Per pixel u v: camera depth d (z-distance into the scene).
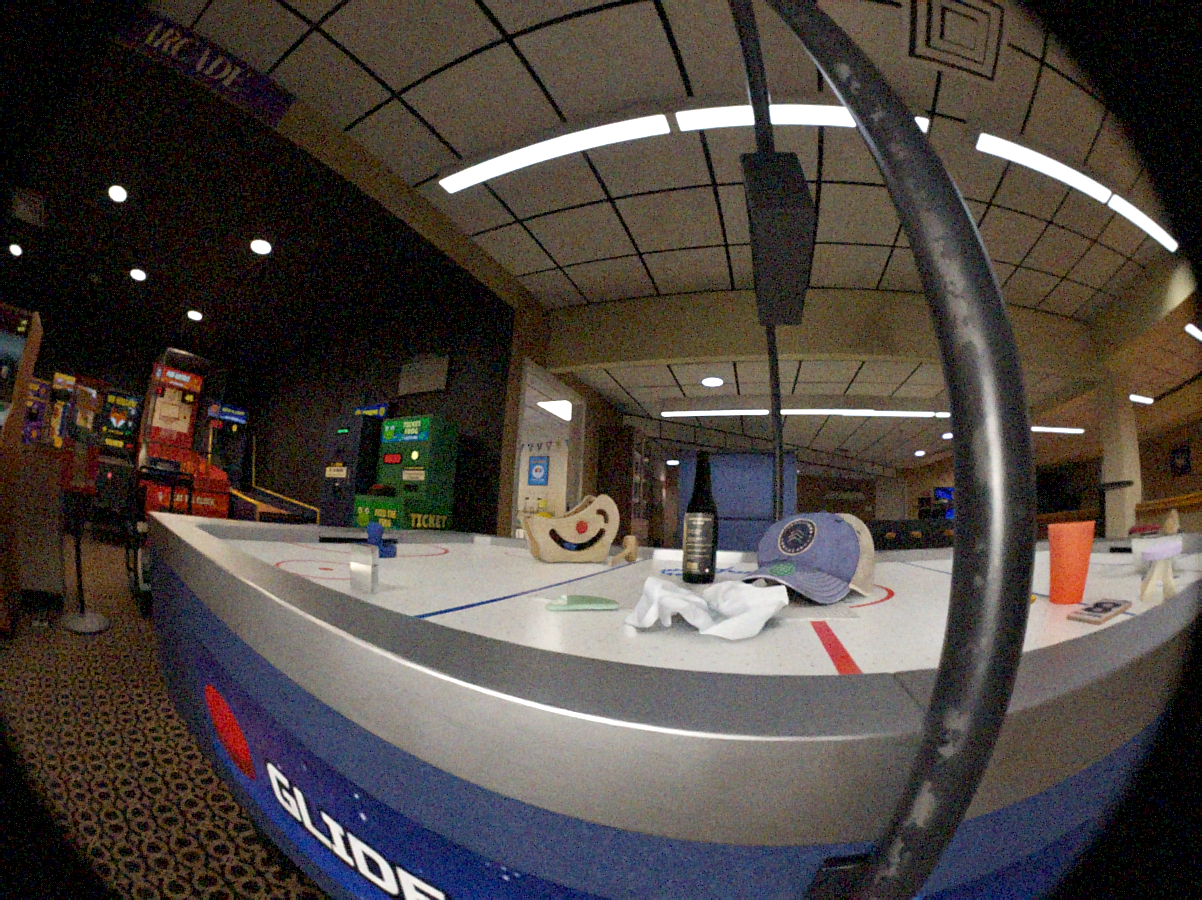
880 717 0.110
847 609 0.417
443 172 1.810
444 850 0.164
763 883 0.103
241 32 0.515
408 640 0.211
